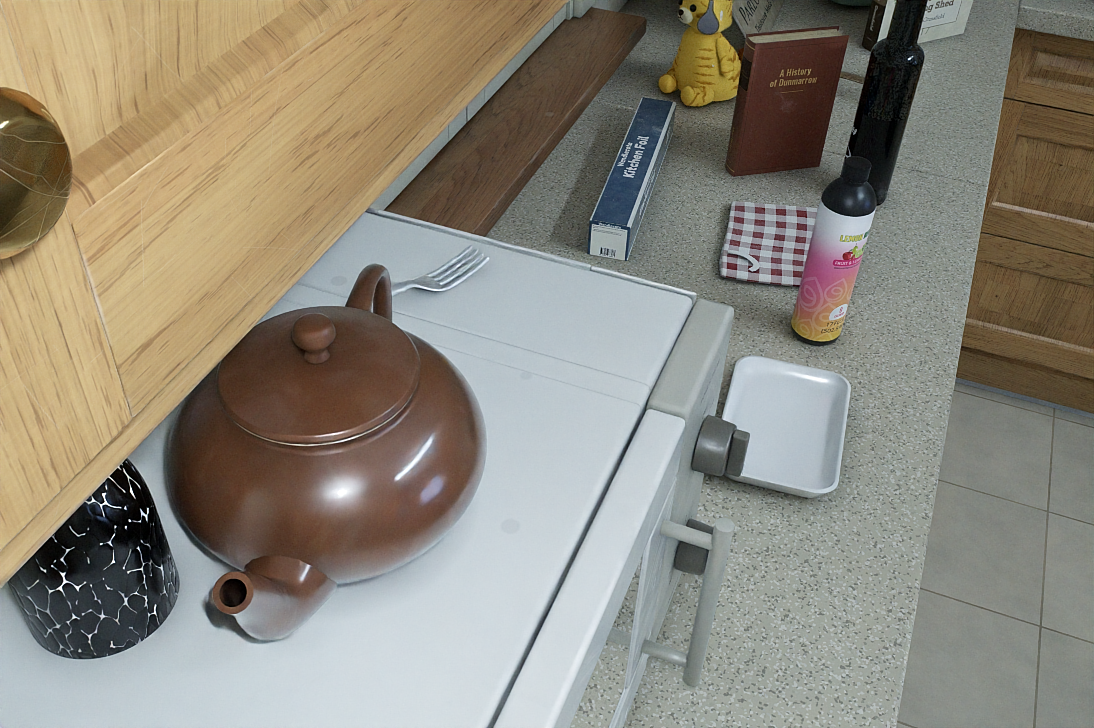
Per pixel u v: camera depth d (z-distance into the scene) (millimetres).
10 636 520
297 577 489
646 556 654
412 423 514
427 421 519
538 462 616
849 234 1044
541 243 1271
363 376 509
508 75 1413
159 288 311
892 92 1244
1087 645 1946
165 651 516
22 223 212
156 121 296
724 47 1488
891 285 1228
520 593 547
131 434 353
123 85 284
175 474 517
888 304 1201
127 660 512
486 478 606
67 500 332
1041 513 2181
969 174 1415
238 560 502
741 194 1363
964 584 2041
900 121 1272
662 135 1374
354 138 395
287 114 349
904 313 1190
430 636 527
